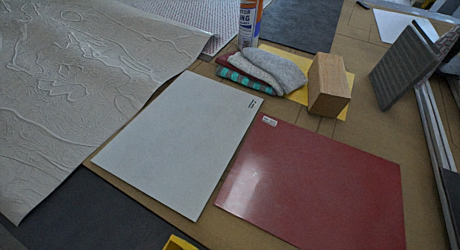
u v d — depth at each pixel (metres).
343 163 0.482
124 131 0.498
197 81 0.630
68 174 0.434
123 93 0.581
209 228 0.383
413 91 0.675
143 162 0.449
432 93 0.623
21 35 0.743
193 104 0.568
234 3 1.033
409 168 0.489
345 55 0.791
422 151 0.523
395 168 0.481
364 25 0.968
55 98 0.558
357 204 0.422
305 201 0.420
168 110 0.549
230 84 0.645
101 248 0.364
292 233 0.381
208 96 0.591
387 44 0.865
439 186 0.452
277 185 0.439
